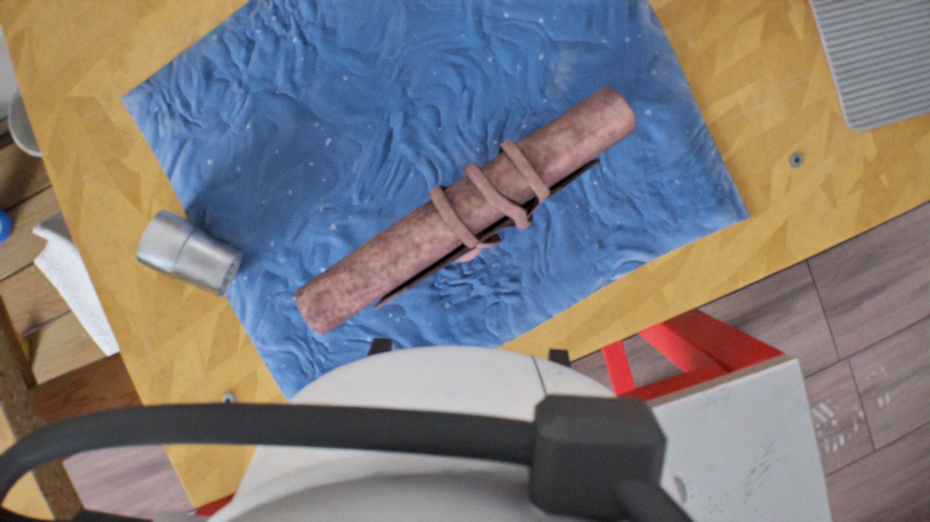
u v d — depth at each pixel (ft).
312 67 1.135
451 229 0.616
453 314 1.164
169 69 1.141
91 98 1.156
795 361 1.126
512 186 0.617
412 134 1.142
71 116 1.160
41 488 1.159
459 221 0.615
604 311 1.165
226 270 1.087
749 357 1.221
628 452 0.200
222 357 1.190
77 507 1.231
